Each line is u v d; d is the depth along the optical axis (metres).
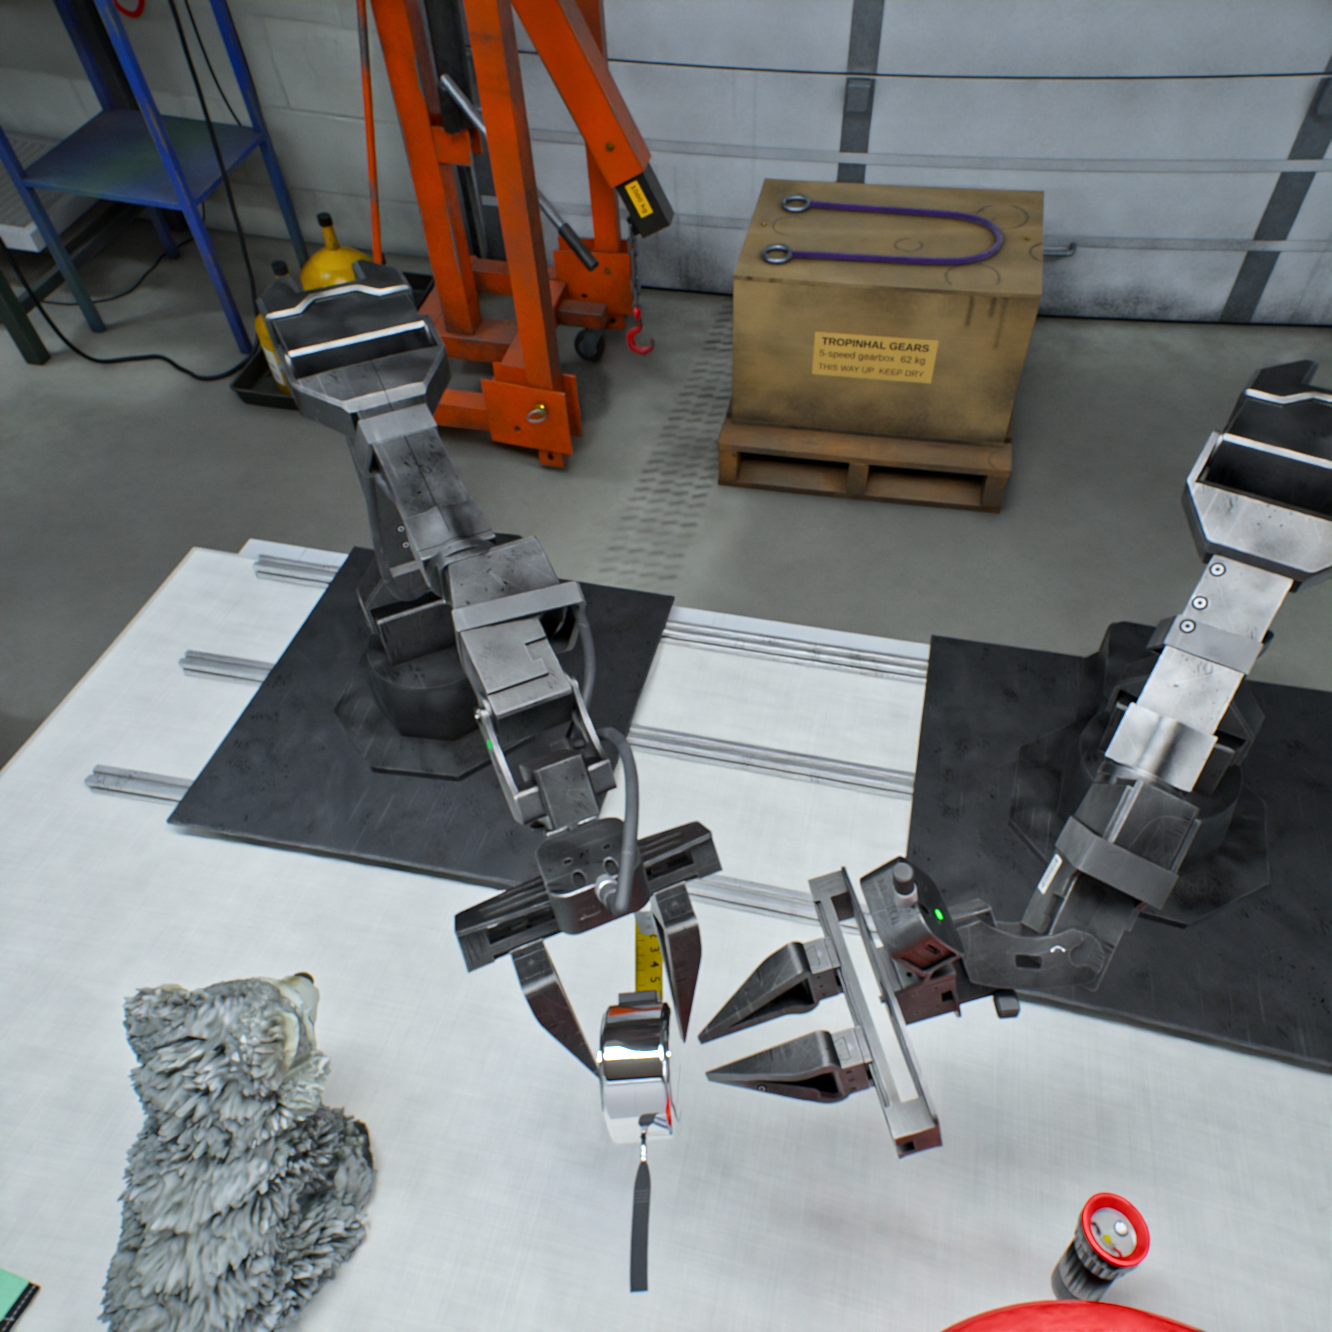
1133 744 0.632
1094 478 2.601
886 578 2.393
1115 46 2.592
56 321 3.084
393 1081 0.881
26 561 2.460
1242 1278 0.792
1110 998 0.889
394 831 1.003
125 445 2.732
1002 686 1.107
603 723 1.083
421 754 1.050
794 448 2.506
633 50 2.774
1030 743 1.047
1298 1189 0.828
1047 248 2.921
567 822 0.586
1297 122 2.645
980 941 0.608
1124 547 2.441
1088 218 2.853
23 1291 0.797
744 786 1.061
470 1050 0.895
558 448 2.563
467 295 2.690
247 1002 0.721
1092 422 2.744
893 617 2.313
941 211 2.431
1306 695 1.094
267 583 1.263
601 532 2.512
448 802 1.023
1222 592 0.638
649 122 2.882
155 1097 0.711
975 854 0.977
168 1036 0.713
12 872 1.019
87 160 2.849
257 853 1.023
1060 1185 0.826
